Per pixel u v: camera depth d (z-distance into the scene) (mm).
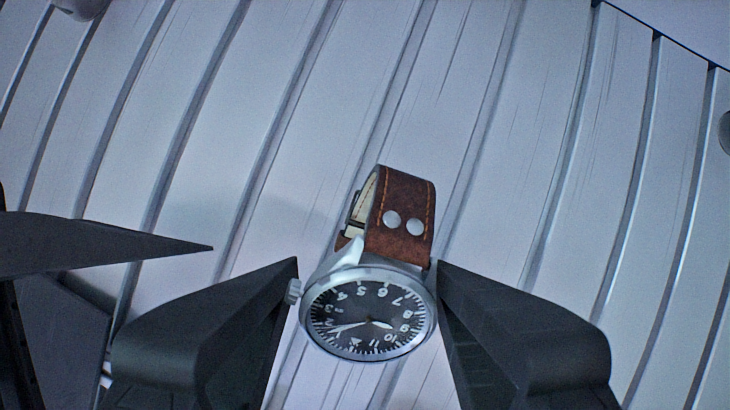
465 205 230
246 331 94
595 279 224
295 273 141
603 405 62
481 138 244
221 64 239
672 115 231
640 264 224
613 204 227
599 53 235
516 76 235
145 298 229
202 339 72
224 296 97
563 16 238
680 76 233
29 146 239
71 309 203
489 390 99
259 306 103
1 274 89
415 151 232
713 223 224
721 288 220
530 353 68
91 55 243
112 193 234
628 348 219
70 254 100
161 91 239
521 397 68
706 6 195
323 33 252
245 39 240
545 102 233
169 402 65
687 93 232
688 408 218
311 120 235
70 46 244
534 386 66
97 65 242
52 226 99
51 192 236
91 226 105
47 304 203
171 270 230
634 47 236
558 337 70
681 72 234
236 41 240
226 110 237
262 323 119
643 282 223
